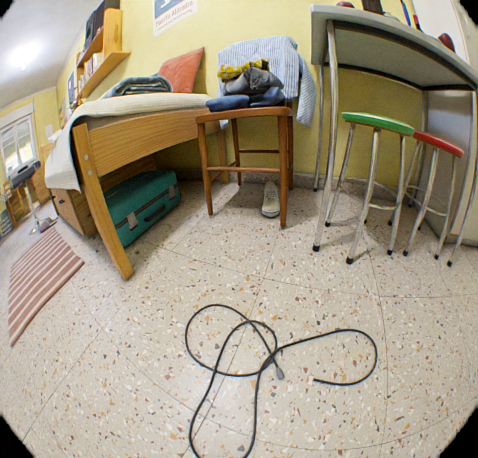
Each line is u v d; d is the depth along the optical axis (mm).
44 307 357
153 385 261
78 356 262
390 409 119
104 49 888
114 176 948
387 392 157
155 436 158
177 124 716
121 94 505
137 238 776
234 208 933
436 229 487
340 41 373
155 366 303
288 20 630
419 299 299
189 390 263
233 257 622
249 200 998
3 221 1049
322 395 220
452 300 208
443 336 155
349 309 377
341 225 703
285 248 631
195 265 602
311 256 577
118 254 504
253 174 1201
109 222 464
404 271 410
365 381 207
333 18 249
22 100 1073
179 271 580
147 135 573
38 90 1412
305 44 679
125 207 673
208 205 835
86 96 1514
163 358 324
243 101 576
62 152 426
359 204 842
